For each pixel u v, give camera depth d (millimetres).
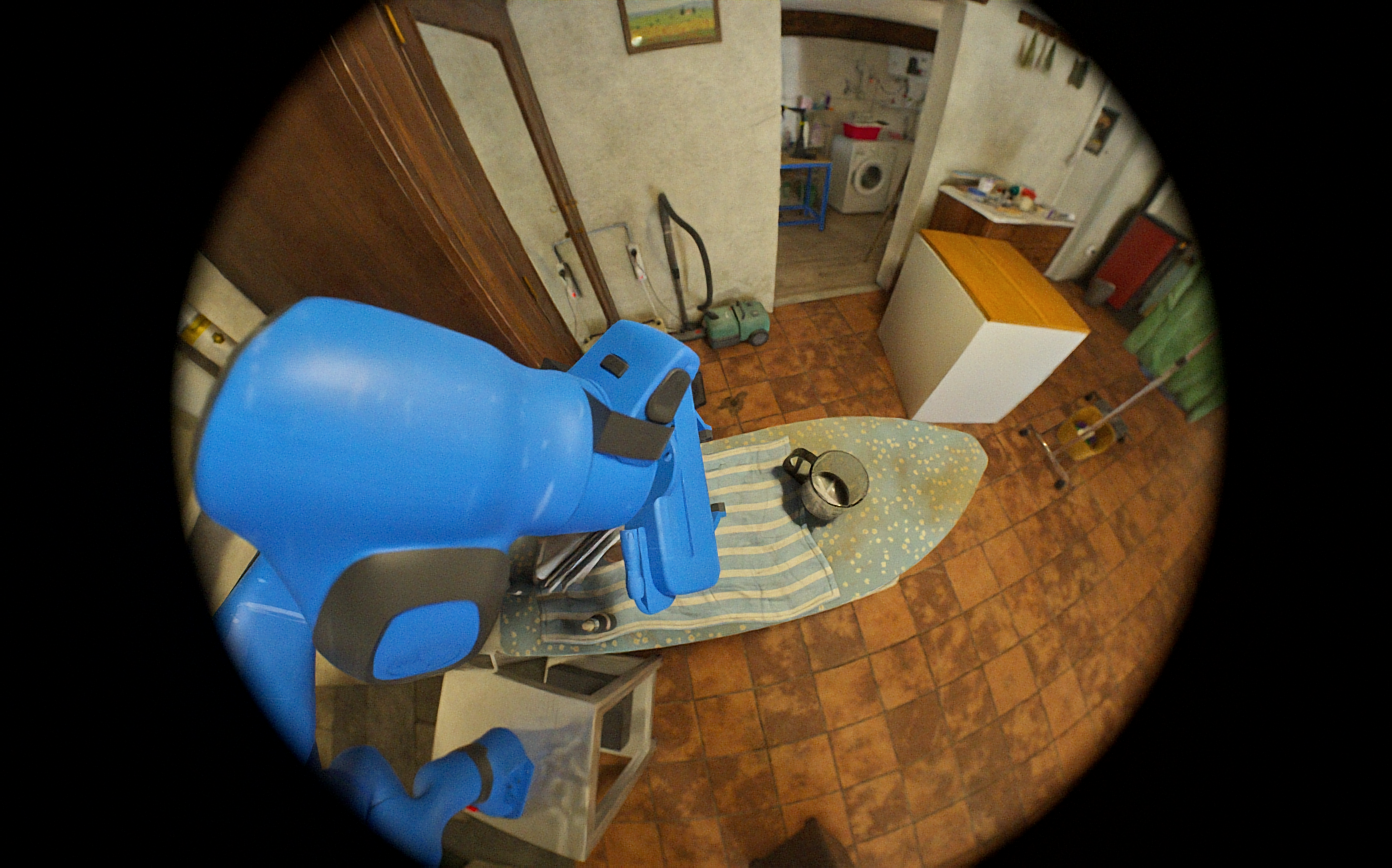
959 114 1064
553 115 961
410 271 423
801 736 843
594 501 132
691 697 981
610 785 785
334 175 251
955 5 647
